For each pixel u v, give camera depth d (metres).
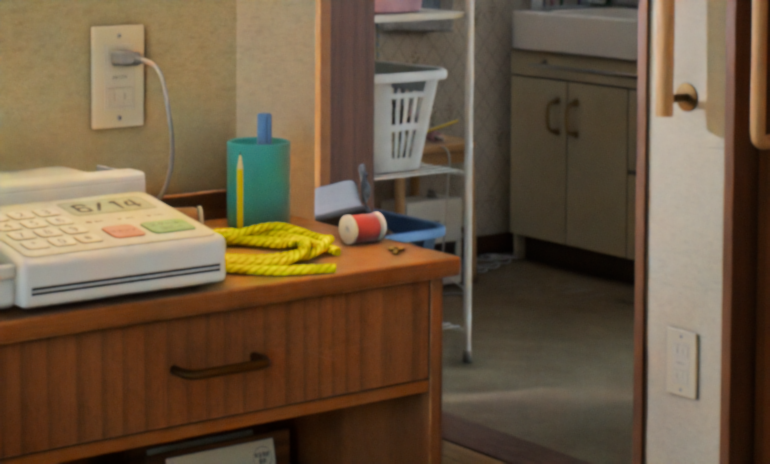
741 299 3.289
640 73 3.435
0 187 1.908
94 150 2.191
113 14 2.197
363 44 4.284
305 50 2.356
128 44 2.201
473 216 5.485
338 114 4.253
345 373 1.985
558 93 5.654
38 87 2.146
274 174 2.198
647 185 3.439
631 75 5.332
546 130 5.703
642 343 3.453
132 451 2.155
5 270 1.753
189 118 2.264
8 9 2.119
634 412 3.474
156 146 2.239
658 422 3.436
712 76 3.303
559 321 5.014
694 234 3.349
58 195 1.946
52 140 2.159
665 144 3.400
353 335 1.988
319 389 1.966
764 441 3.299
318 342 1.963
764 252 3.286
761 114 3.177
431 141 5.457
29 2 2.134
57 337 1.786
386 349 2.015
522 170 5.797
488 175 5.922
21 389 1.767
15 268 1.759
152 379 1.849
